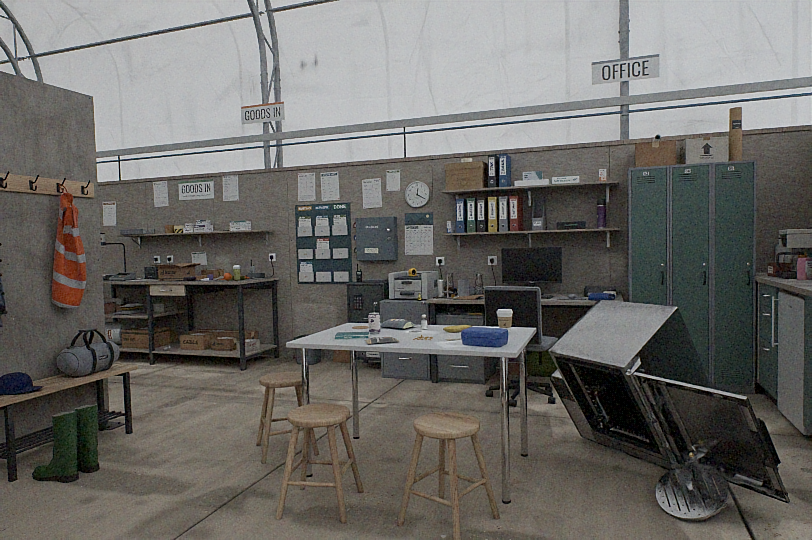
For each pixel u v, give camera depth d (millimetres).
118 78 7361
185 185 6601
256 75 6658
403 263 5736
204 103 6934
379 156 6189
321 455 3312
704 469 2580
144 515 2618
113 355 3684
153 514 2626
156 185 6746
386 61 6103
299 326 6189
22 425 3396
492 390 4664
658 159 4502
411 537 2362
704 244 4398
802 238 3879
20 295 3390
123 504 2737
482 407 4192
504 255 5196
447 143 5922
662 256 4504
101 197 7053
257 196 6280
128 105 7339
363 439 3567
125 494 2849
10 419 3035
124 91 7346
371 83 6174
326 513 2593
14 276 3357
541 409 4106
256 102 6679
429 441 3501
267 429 3235
